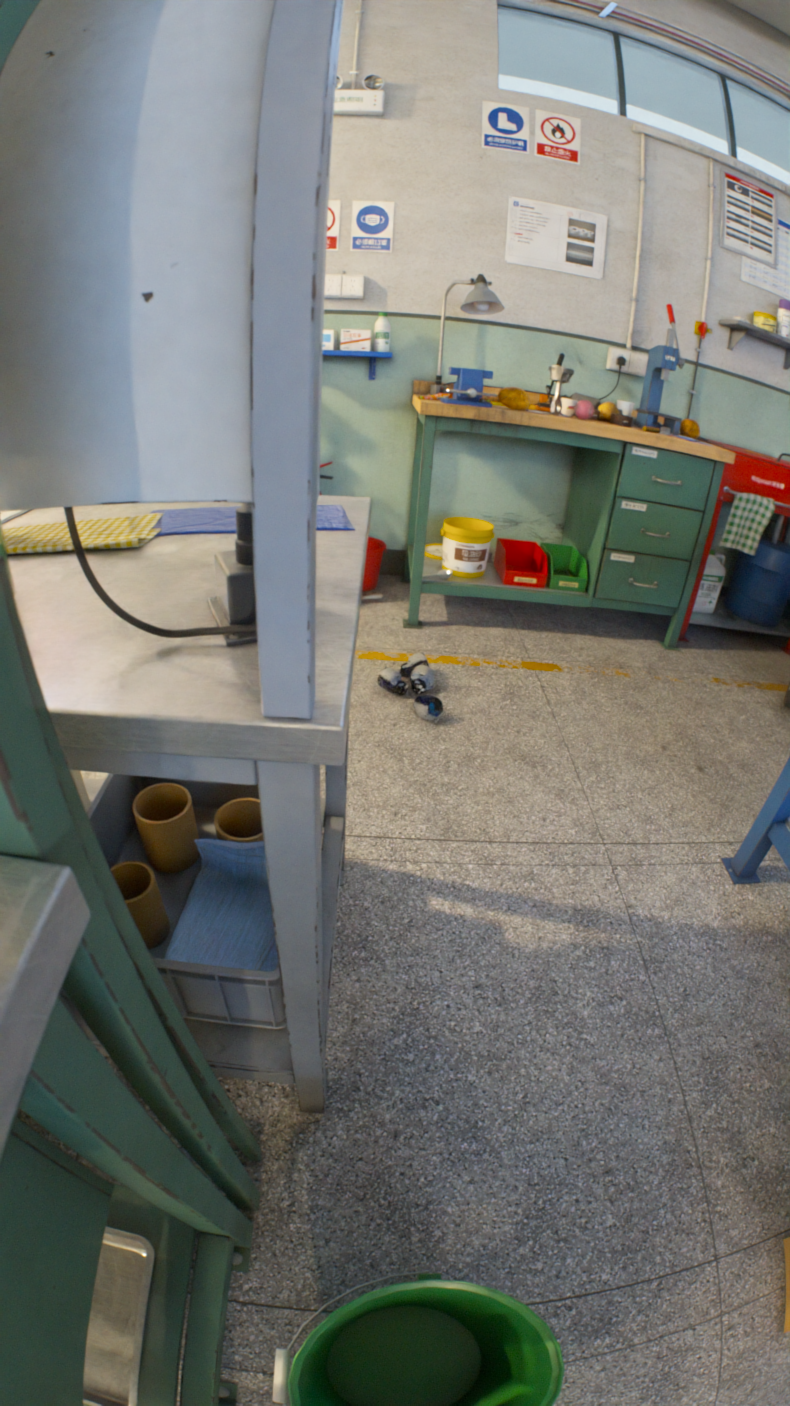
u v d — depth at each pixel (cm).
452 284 185.1
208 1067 43.6
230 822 96.4
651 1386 31.7
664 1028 88.9
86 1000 24.9
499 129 152.8
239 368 25.0
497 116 148.9
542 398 200.7
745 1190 60.0
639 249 177.0
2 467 27.5
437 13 112.2
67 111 15.7
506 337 207.2
